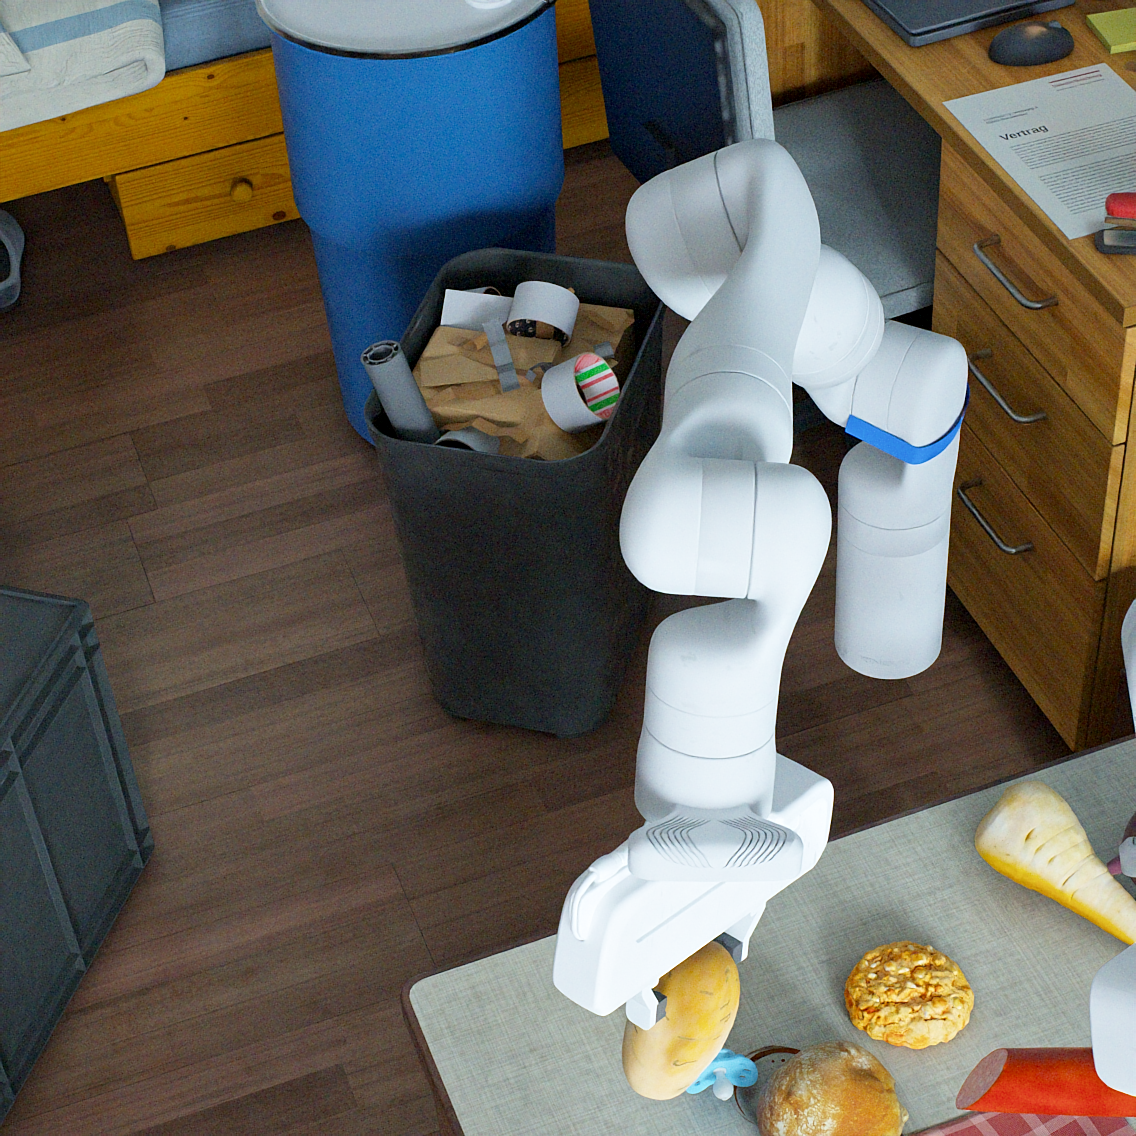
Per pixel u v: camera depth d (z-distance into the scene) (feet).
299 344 11.798
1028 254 8.245
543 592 8.990
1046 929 5.762
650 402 9.291
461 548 8.945
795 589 3.763
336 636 10.198
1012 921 5.788
